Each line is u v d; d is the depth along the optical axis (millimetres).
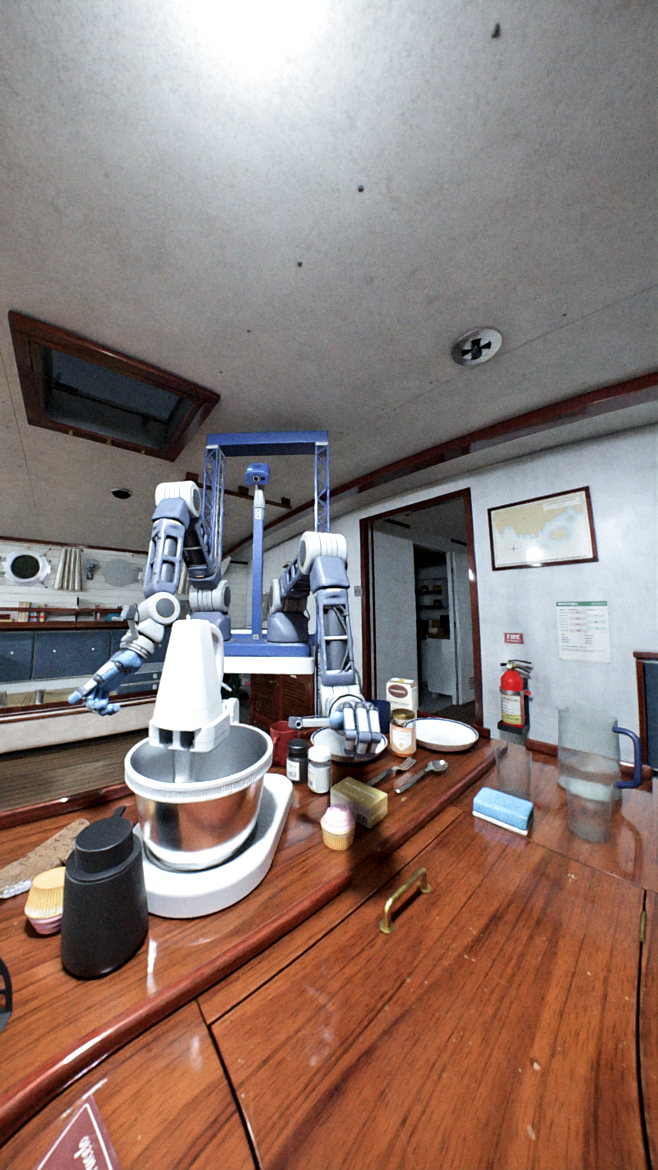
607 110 409
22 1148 179
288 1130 187
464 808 590
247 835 445
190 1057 225
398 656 2897
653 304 722
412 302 821
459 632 3600
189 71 403
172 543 708
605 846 455
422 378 1130
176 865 397
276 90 424
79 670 2849
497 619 1739
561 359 969
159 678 2844
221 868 405
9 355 982
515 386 1131
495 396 1201
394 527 3050
